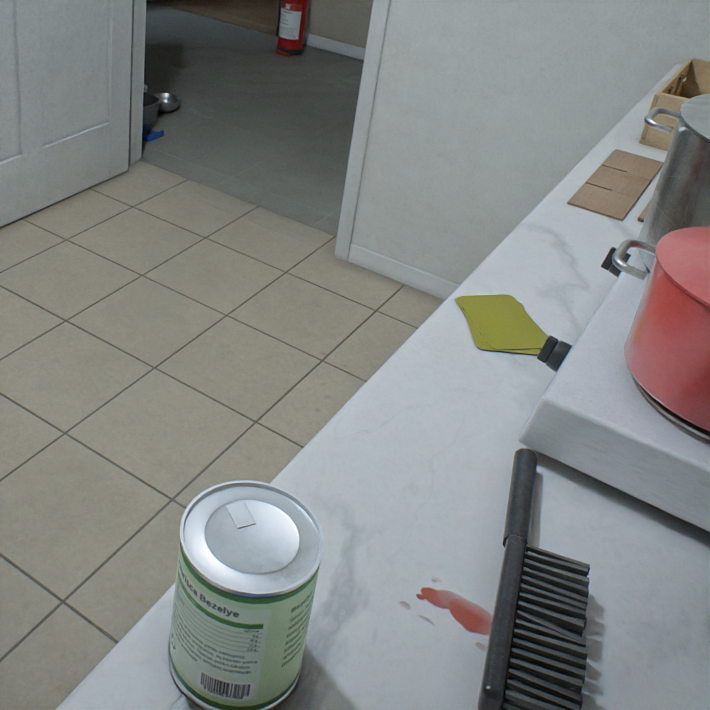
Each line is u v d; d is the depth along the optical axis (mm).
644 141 1660
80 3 2941
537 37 2364
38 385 2259
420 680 644
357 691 632
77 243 2916
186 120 3979
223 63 4763
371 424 887
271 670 591
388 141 2729
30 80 2847
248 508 622
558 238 1289
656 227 1024
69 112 3069
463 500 805
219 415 2216
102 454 2059
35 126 2934
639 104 1874
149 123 3876
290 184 3468
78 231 2989
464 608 701
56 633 1642
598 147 1630
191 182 3407
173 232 3040
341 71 4815
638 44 2228
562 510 806
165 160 3569
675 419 811
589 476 848
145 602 1716
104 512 1906
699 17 2132
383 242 2866
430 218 2735
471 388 954
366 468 830
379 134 2739
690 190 964
